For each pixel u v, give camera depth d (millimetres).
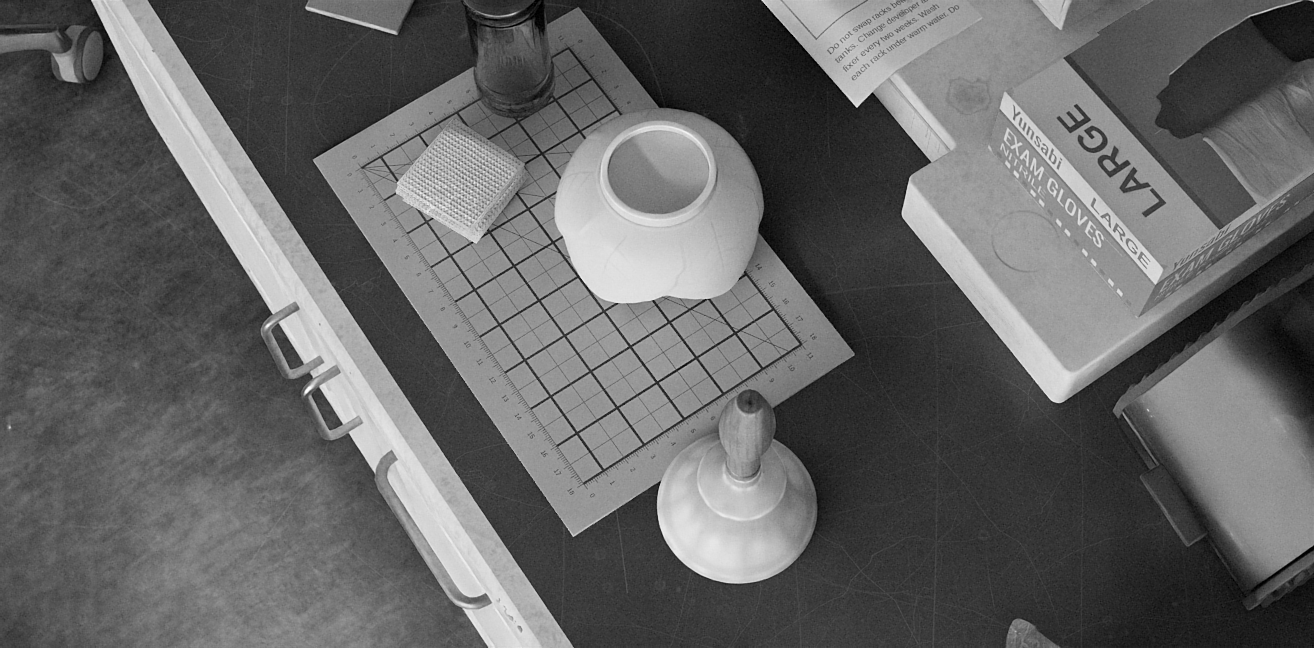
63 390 1918
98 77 2075
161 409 1909
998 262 975
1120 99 947
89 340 1942
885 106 1059
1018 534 958
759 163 1047
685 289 986
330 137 1055
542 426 980
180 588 1831
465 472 972
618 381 991
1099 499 965
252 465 1884
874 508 964
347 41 1081
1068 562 951
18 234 1994
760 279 1015
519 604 943
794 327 1003
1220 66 985
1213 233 915
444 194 1014
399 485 1555
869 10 1034
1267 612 939
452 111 1059
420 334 1005
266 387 1919
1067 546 955
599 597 945
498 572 950
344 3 1083
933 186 994
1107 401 988
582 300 1010
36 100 2064
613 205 971
